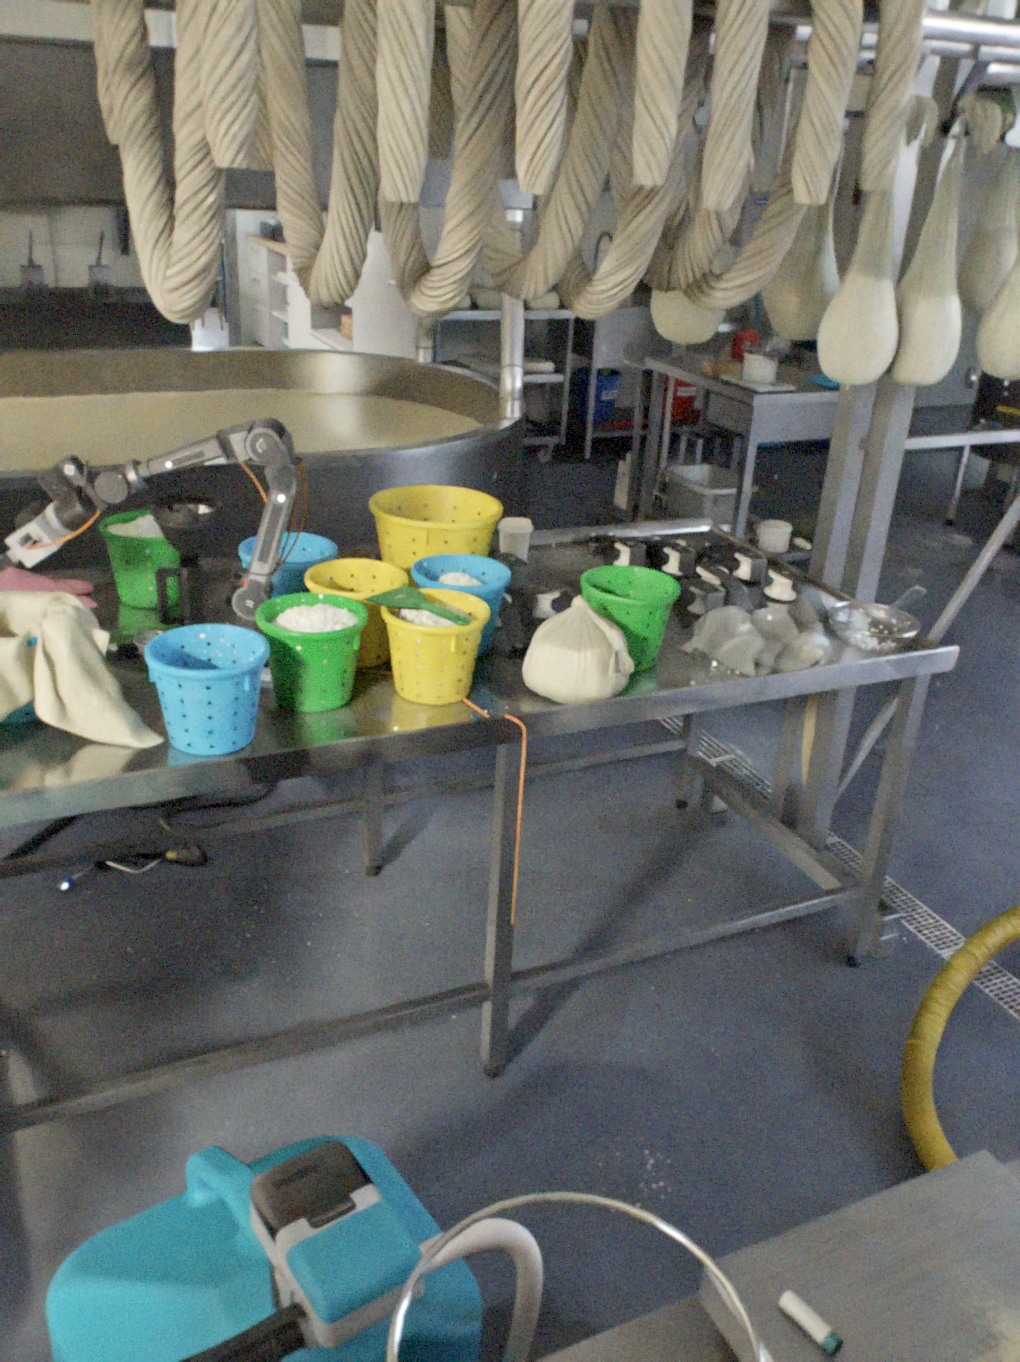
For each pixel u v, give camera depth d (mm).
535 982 2300
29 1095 2257
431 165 3699
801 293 2528
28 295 5632
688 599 2591
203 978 2588
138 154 1791
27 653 1809
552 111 1472
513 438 3849
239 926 2760
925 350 2206
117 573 2321
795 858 2992
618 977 2665
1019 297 2306
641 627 2161
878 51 1674
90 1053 2365
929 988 2453
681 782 3306
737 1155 2215
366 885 2934
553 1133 2240
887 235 2108
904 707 2451
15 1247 1957
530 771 3050
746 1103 2336
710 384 4654
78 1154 2137
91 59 3193
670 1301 1930
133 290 5914
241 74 1303
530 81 1454
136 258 5872
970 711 4037
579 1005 2572
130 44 1767
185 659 1885
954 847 3239
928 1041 2364
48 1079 2297
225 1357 978
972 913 2962
